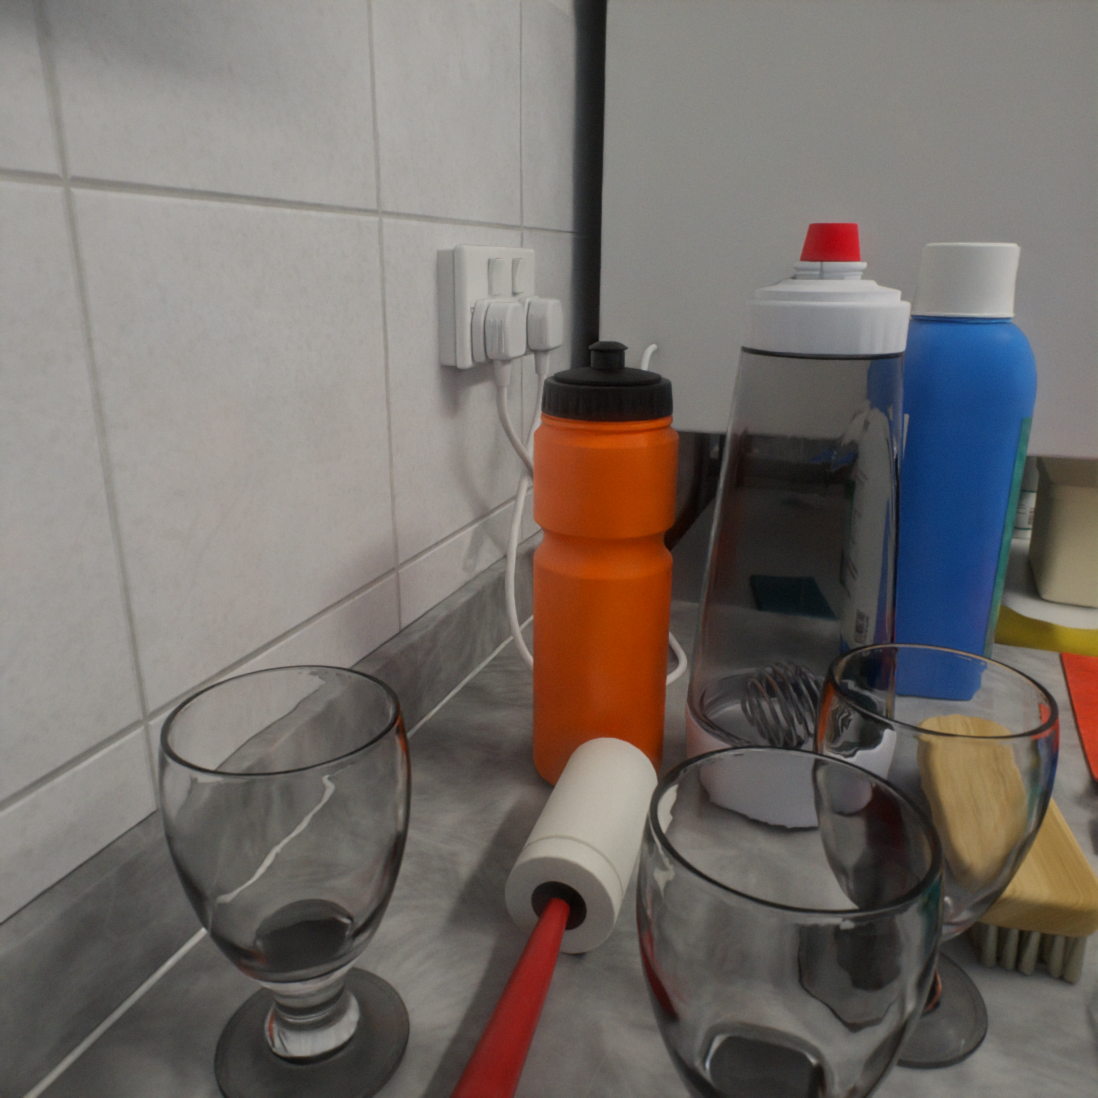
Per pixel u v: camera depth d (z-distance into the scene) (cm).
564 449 42.6
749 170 68.4
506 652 66.3
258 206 38.4
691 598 91.4
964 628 57.0
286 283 40.8
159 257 33.6
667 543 127.3
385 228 48.0
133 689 34.8
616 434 42.2
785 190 67.9
